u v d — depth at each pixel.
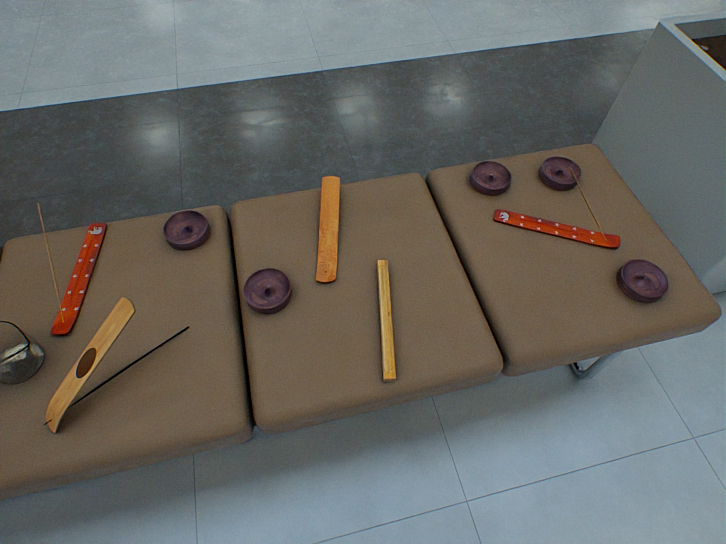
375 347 0.815
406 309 0.859
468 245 0.946
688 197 1.266
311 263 0.912
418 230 0.963
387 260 0.902
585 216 0.993
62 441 0.718
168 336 0.819
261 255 0.920
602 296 0.882
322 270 0.897
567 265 0.921
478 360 0.806
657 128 1.323
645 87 1.337
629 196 1.028
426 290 0.882
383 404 0.801
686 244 1.301
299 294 0.872
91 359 0.696
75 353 0.799
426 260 0.921
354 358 0.803
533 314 0.858
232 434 0.745
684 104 1.225
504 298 0.876
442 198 1.021
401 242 0.945
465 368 0.800
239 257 0.921
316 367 0.793
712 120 1.157
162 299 0.861
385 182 1.038
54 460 0.703
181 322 0.835
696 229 1.261
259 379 0.780
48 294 0.862
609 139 1.516
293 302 0.862
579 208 1.005
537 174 1.061
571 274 0.909
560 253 0.937
